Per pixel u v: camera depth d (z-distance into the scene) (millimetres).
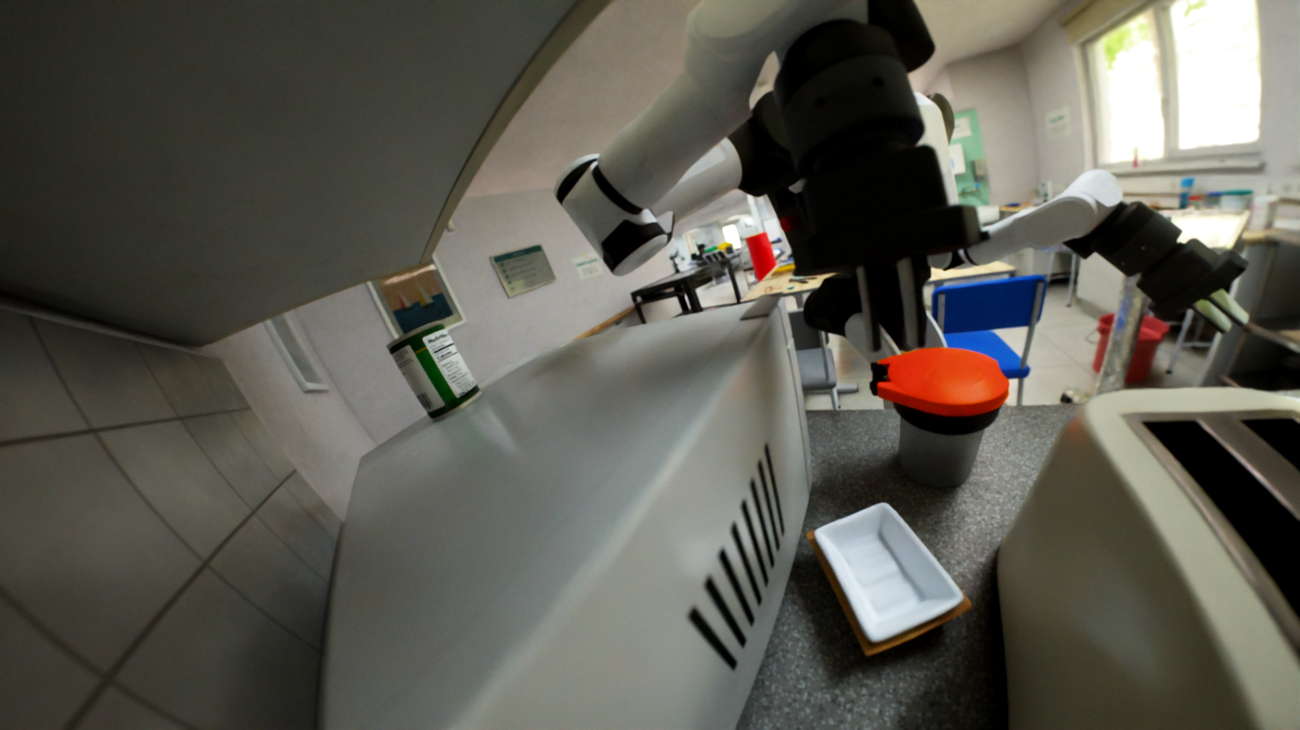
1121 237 163
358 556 97
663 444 111
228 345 223
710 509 118
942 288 782
